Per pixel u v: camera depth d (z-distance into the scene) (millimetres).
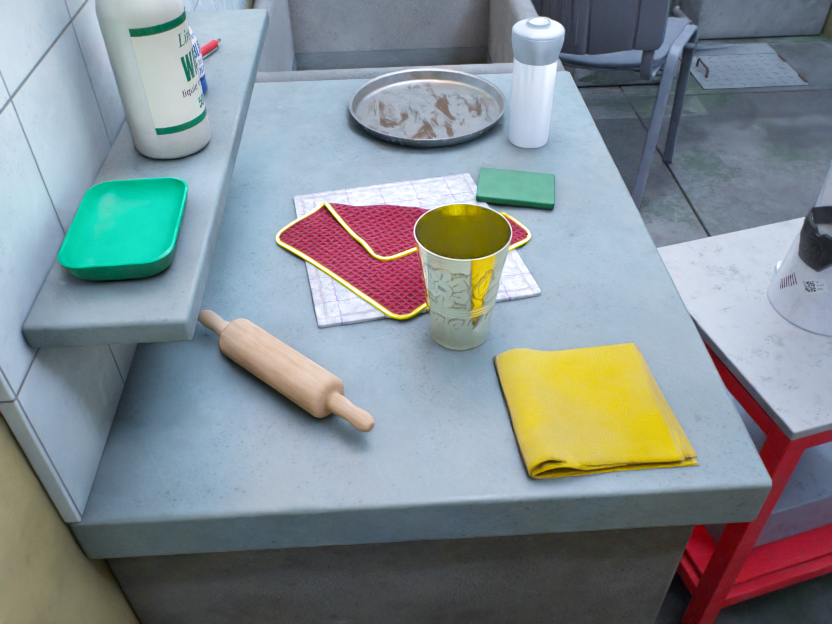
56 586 603
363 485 641
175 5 627
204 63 862
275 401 715
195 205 641
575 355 748
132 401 717
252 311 813
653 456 651
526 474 647
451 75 1226
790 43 3197
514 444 672
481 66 1278
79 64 658
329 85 1231
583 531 705
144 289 557
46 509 592
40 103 580
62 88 621
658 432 670
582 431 673
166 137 680
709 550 1251
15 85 541
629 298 819
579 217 937
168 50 635
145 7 609
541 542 714
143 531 631
